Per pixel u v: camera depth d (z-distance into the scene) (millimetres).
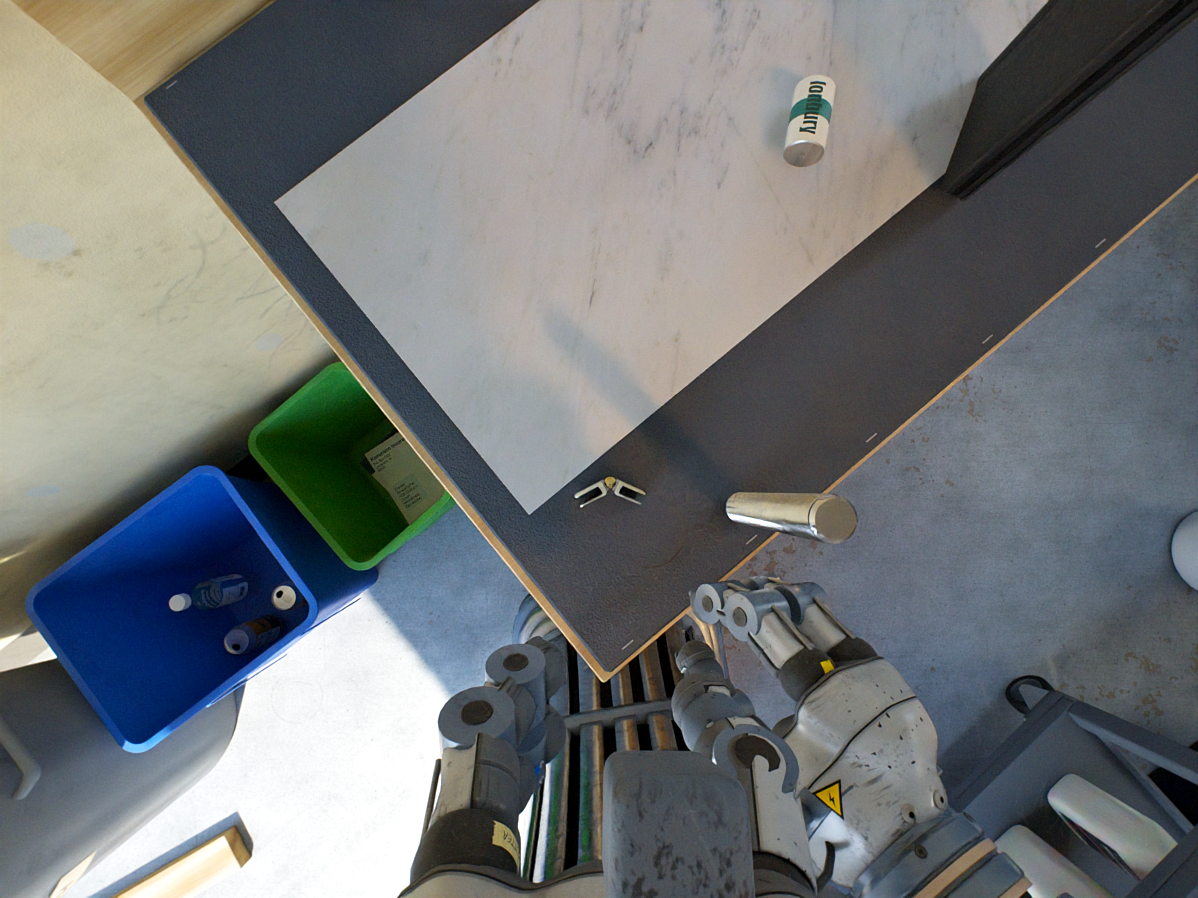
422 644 1258
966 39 465
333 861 1224
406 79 458
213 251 666
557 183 451
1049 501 1304
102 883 1213
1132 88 468
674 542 437
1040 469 1309
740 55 460
